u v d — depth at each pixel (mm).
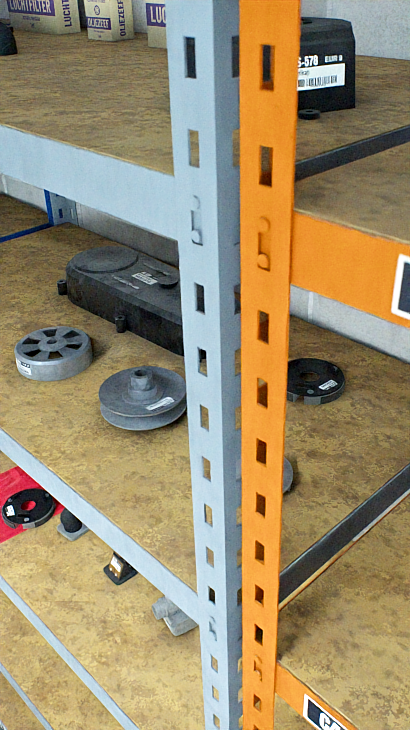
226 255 436
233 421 510
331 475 786
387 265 343
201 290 1073
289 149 357
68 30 1132
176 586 673
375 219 359
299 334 1066
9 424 885
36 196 1612
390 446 828
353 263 358
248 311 430
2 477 1401
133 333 1082
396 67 764
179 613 1061
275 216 382
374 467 796
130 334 1080
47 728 1390
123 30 1034
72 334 1050
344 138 504
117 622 1097
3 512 1292
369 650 593
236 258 444
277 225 384
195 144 500
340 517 729
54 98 662
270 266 400
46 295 1207
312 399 900
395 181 413
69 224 1508
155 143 505
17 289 1231
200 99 389
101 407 882
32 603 1132
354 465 800
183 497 761
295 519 728
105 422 884
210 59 372
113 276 1120
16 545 1242
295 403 909
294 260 388
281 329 415
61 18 1116
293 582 693
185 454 825
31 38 1087
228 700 682
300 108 568
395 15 814
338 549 743
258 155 374
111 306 1099
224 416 499
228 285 449
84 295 1143
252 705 647
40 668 1475
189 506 749
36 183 567
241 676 683
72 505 795
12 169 587
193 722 953
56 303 1179
